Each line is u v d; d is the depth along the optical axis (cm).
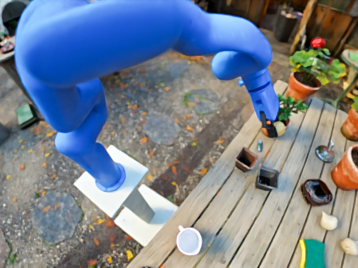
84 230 116.5
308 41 302.6
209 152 160.1
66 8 16.7
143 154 159.0
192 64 255.0
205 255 45.8
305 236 47.7
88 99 35.3
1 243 105.1
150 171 148.0
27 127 179.5
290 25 287.3
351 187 51.8
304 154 66.5
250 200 55.7
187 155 158.0
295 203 54.4
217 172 62.3
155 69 247.7
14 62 135.0
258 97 45.1
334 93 218.7
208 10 389.5
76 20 14.1
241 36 27.5
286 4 511.2
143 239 113.1
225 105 199.3
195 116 188.7
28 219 118.0
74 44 15.3
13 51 130.7
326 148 66.6
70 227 116.7
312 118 79.2
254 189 57.9
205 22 25.9
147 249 46.7
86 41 15.5
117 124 182.0
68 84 18.8
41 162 151.4
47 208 124.2
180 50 28.6
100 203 57.4
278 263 43.7
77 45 15.4
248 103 200.7
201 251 46.5
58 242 109.8
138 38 17.2
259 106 46.3
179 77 234.3
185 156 157.3
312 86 75.7
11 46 134.1
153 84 225.0
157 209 126.5
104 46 16.5
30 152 158.1
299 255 44.6
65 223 118.2
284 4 515.2
